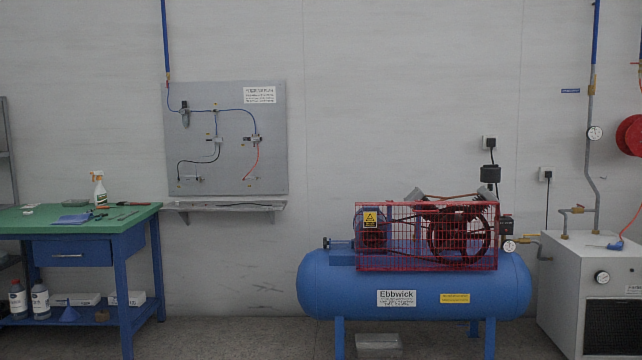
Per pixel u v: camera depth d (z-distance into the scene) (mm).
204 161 3048
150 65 2990
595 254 2436
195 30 2940
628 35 2805
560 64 2852
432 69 2898
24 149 3124
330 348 2785
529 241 2592
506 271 2485
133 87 3018
